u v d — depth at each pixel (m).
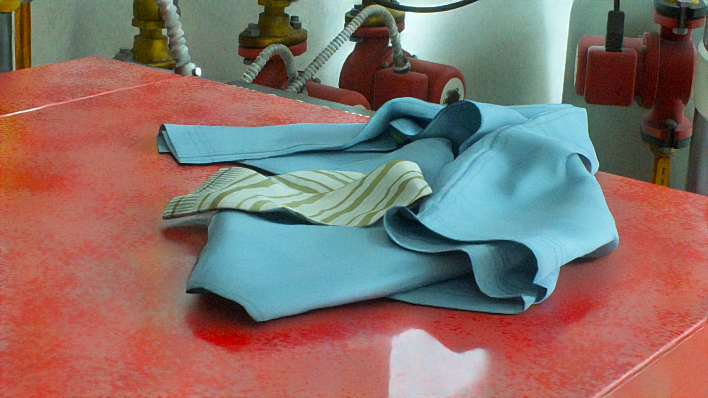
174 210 0.697
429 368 0.557
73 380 0.529
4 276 0.625
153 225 0.701
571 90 2.233
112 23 1.683
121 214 0.714
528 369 0.561
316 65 1.641
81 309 0.595
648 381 0.581
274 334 0.581
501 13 2.414
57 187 0.750
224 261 0.608
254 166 0.797
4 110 0.894
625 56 1.840
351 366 0.555
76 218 0.704
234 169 0.736
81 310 0.594
